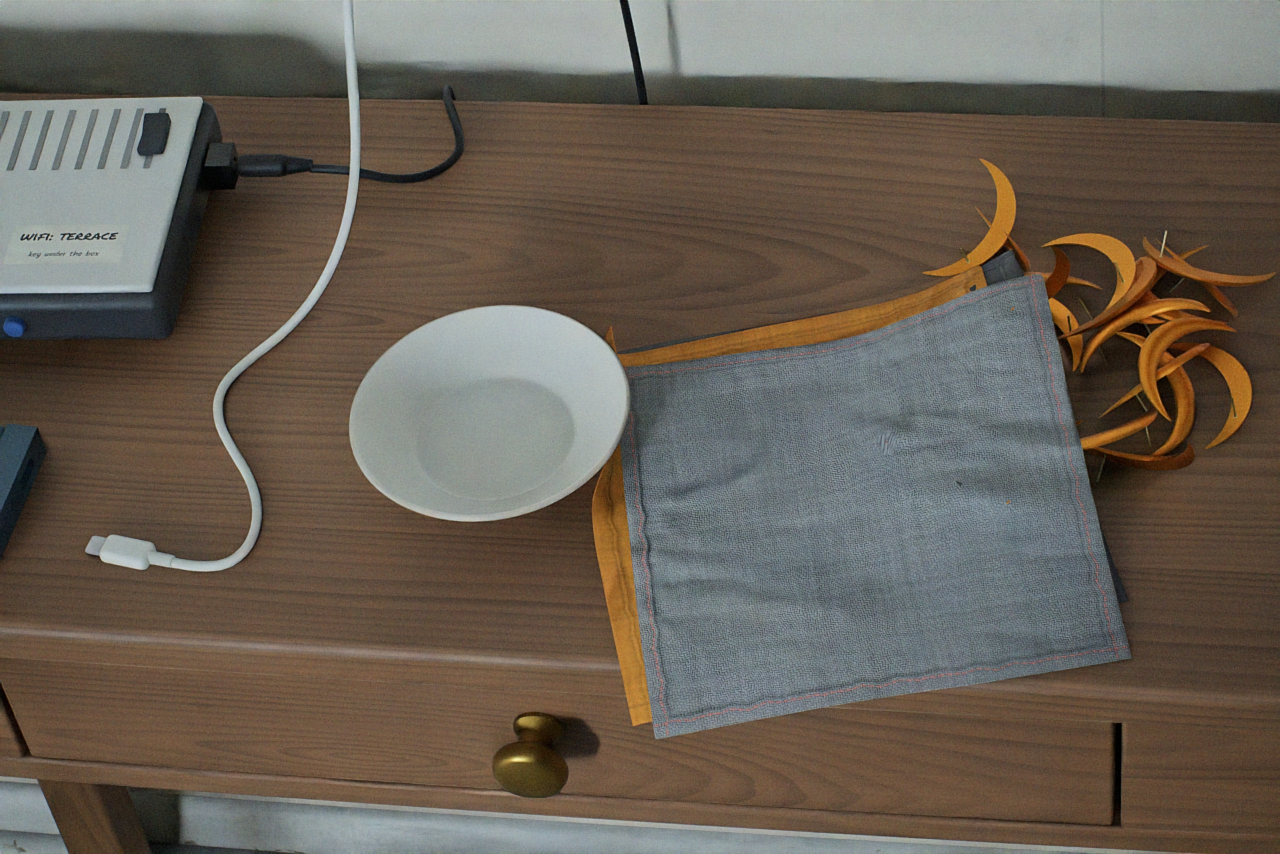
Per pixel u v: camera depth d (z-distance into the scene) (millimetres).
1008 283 1280
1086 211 1337
